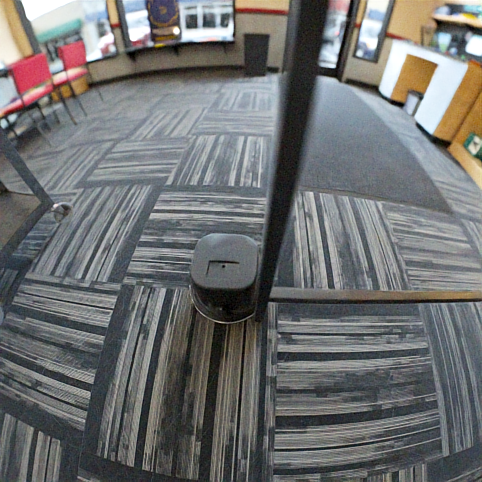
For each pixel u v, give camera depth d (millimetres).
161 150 1290
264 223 954
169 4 1861
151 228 918
